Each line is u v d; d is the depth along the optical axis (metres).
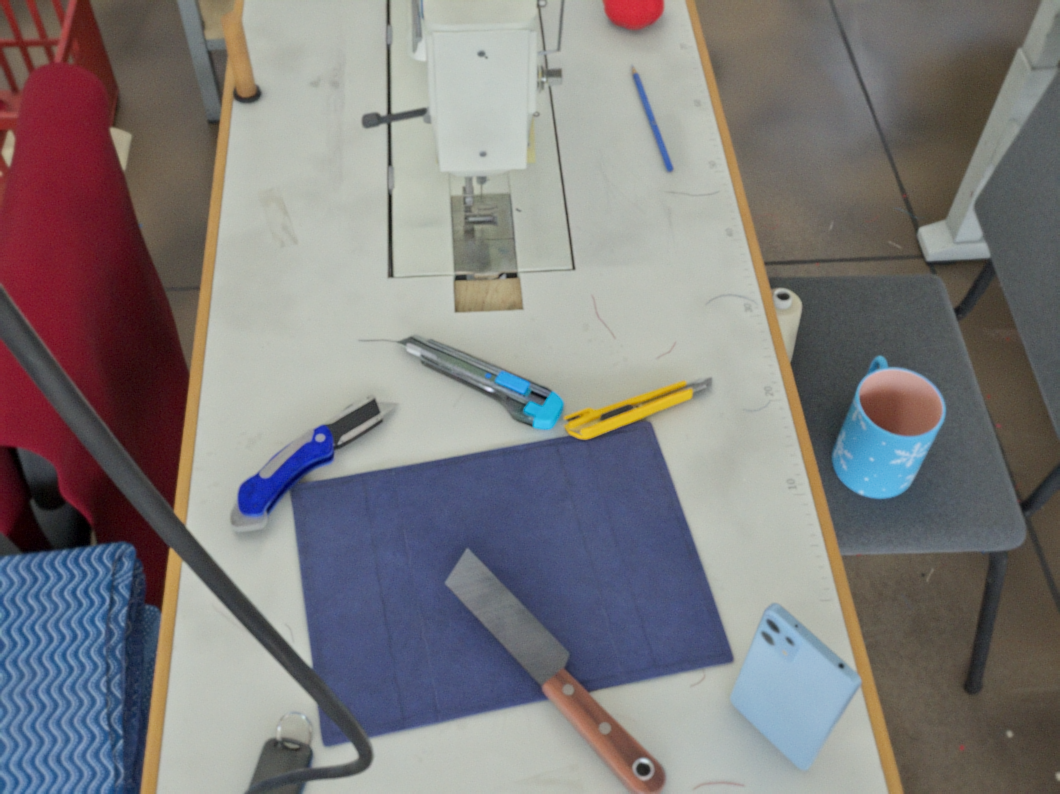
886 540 1.331
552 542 0.972
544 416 1.036
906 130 2.423
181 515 0.983
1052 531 1.861
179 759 0.861
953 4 2.684
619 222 1.198
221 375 1.071
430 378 1.074
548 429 1.043
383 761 0.864
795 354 1.479
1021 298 1.337
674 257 1.171
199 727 0.876
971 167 2.074
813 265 2.192
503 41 0.976
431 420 1.046
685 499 1.003
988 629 1.543
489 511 0.989
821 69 2.535
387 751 0.868
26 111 1.193
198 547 0.305
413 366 1.082
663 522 0.986
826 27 2.623
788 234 2.239
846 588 0.956
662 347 1.102
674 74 1.340
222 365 1.078
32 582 1.029
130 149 2.340
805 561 0.970
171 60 2.507
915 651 1.735
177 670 0.902
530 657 0.900
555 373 1.081
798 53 2.566
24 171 1.132
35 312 1.030
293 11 1.395
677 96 1.317
